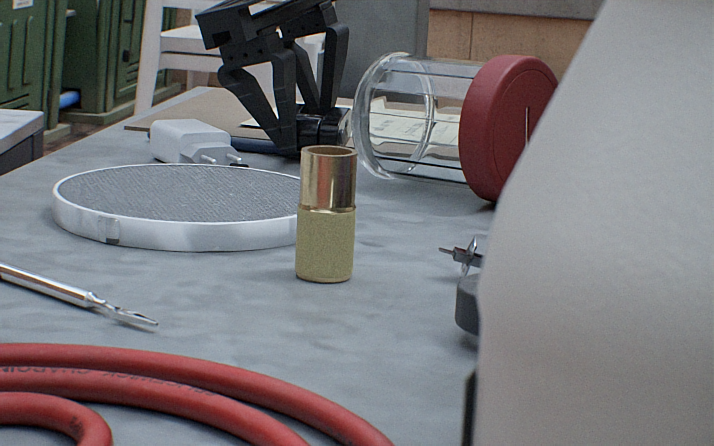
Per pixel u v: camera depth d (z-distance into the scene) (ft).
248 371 1.951
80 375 1.910
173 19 22.321
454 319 2.362
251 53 3.360
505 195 0.928
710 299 0.826
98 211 2.709
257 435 1.778
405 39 4.610
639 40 0.882
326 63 3.607
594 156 0.873
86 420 1.744
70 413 1.778
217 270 2.565
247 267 2.594
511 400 0.894
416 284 2.548
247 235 2.695
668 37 0.873
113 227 2.681
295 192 2.974
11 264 2.530
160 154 3.416
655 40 0.876
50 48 18.283
